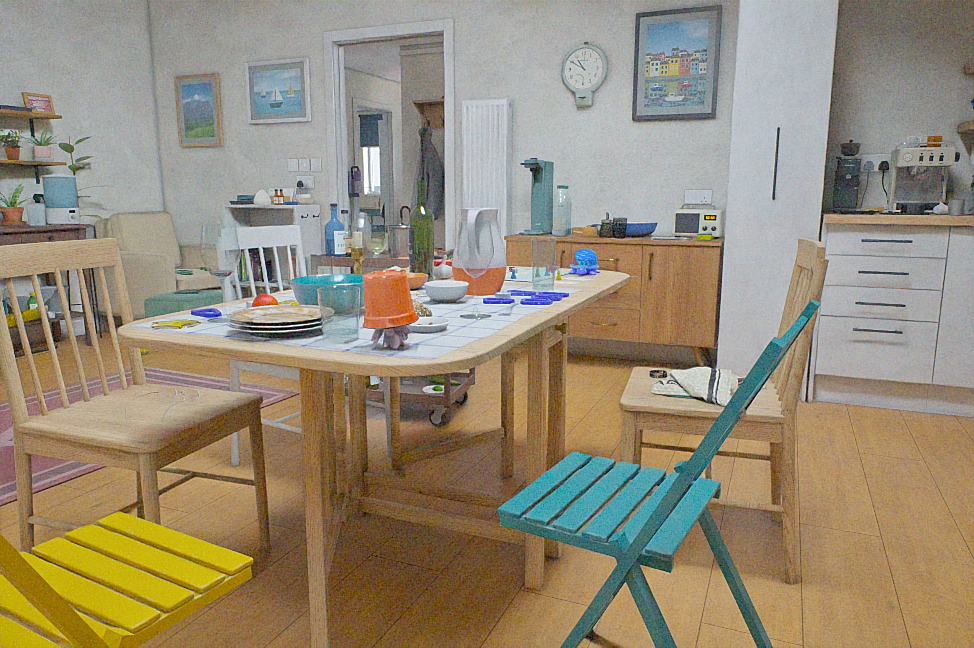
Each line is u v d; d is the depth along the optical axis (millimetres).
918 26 3475
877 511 2256
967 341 3113
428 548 2018
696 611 1716
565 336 1862
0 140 4388
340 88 4874
